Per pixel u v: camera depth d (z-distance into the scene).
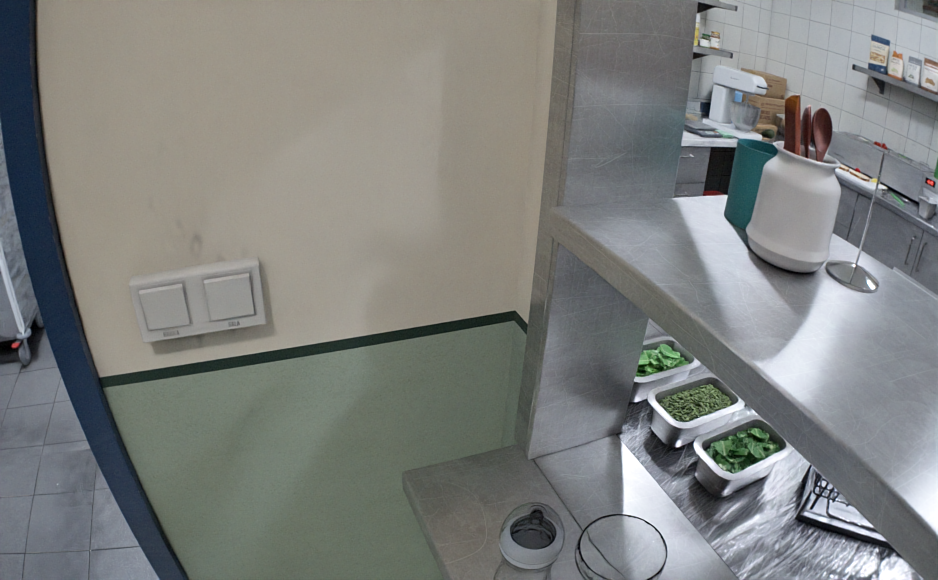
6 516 1.519
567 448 0.903
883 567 0.634
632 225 0.637
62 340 0.602
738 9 3.536
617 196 0.704
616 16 0.585
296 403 0.807
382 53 0.625
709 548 0.718
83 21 0.465
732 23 3.578
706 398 0.925
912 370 0.400
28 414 2.027
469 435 0.967
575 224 0.630
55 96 0.489
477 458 0.879
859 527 0.697
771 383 0.391
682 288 0.511
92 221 0.576
